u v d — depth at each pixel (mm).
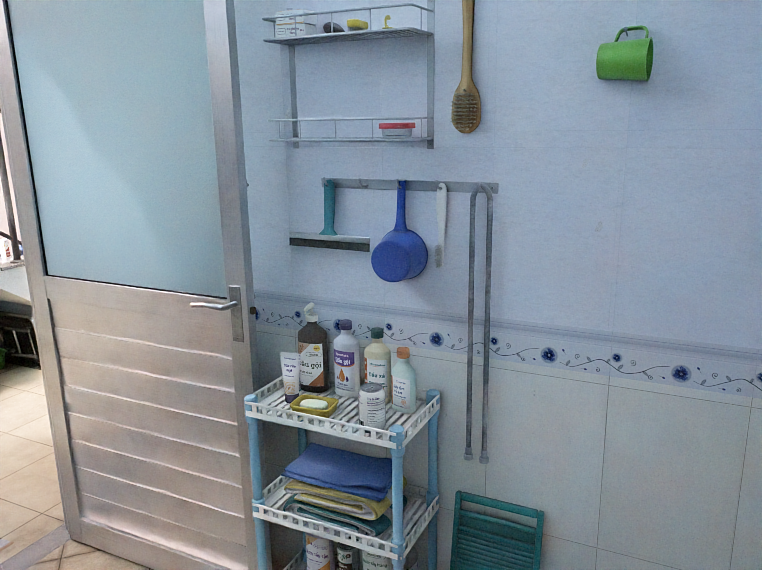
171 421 2081
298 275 1919
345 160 1764
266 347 2036
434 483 1839
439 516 1895
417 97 1634
